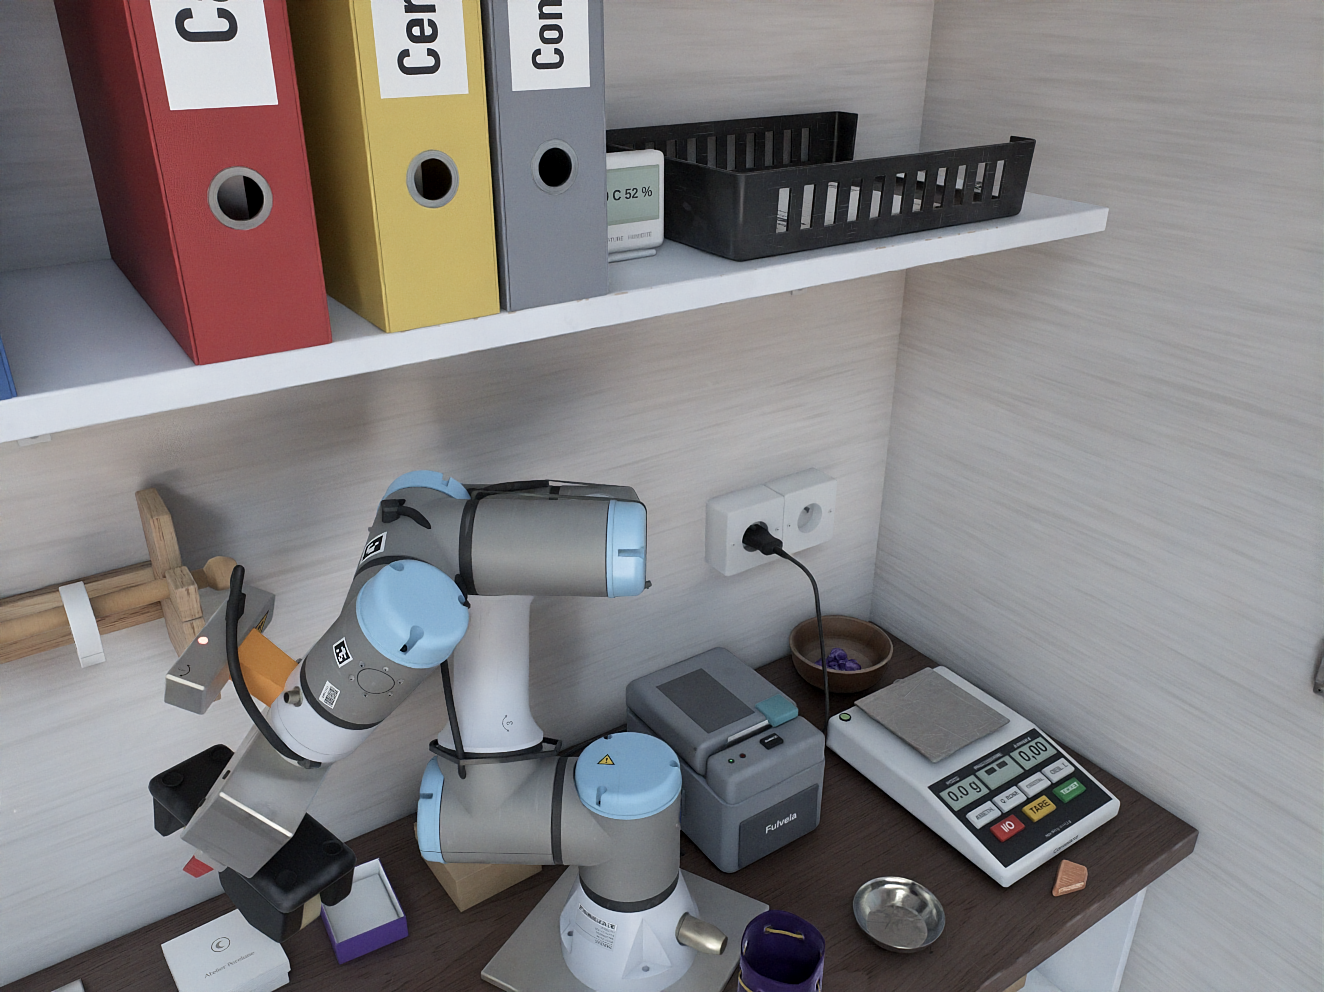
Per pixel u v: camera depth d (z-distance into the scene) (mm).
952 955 976
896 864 1075
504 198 636
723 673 1141
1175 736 1124
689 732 1053
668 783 871
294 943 984
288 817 641
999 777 1128
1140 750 1166
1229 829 1097
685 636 1293
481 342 662
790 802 1062
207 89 525
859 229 837
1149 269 1020
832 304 1229
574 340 1045
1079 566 1173
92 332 623
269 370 593
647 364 1108
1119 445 1094
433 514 675
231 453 892
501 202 636
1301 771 1017
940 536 1340
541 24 609
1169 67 957
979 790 1110
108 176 686
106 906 980
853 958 972
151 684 926
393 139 585
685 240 826
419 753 1124
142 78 508
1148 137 989
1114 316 1063
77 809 930
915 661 1395
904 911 1020
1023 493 1213
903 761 1142
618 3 942
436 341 644
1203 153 950
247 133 542
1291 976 1080
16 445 797
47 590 839
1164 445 1052
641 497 1170
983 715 1194
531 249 658
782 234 793
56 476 821
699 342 1137
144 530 849
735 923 996
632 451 1139
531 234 655
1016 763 1149
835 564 1408
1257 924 1097
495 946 982
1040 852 1060
